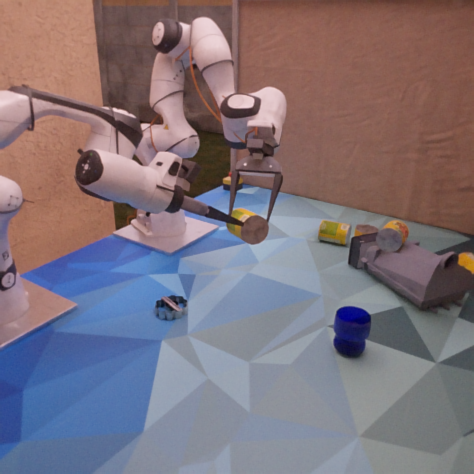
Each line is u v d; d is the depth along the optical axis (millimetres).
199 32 1367
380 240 1399
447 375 1062
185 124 1553
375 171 1908
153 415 939
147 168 925
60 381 1022
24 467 825
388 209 1933
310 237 1731
